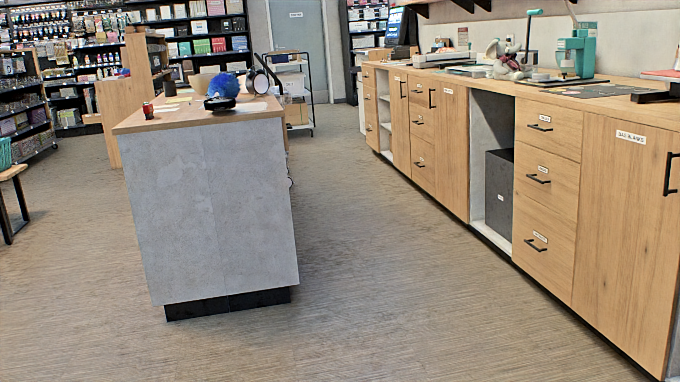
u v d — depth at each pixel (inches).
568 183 75.19
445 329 82.52
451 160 119.38
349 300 93.97
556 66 115.67
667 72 64.17
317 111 324.84
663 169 56.67
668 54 83.73
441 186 128.11
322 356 78.15
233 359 79.03
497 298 90.42
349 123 273.64
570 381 67.96
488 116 108.60
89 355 82.53
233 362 78.28
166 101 113.21
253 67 315.00
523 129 85.87
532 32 123.34
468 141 109.77
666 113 58.58
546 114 78.52
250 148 85.33
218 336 85.58
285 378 73.69
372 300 93.33
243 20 312.93
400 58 189.33
